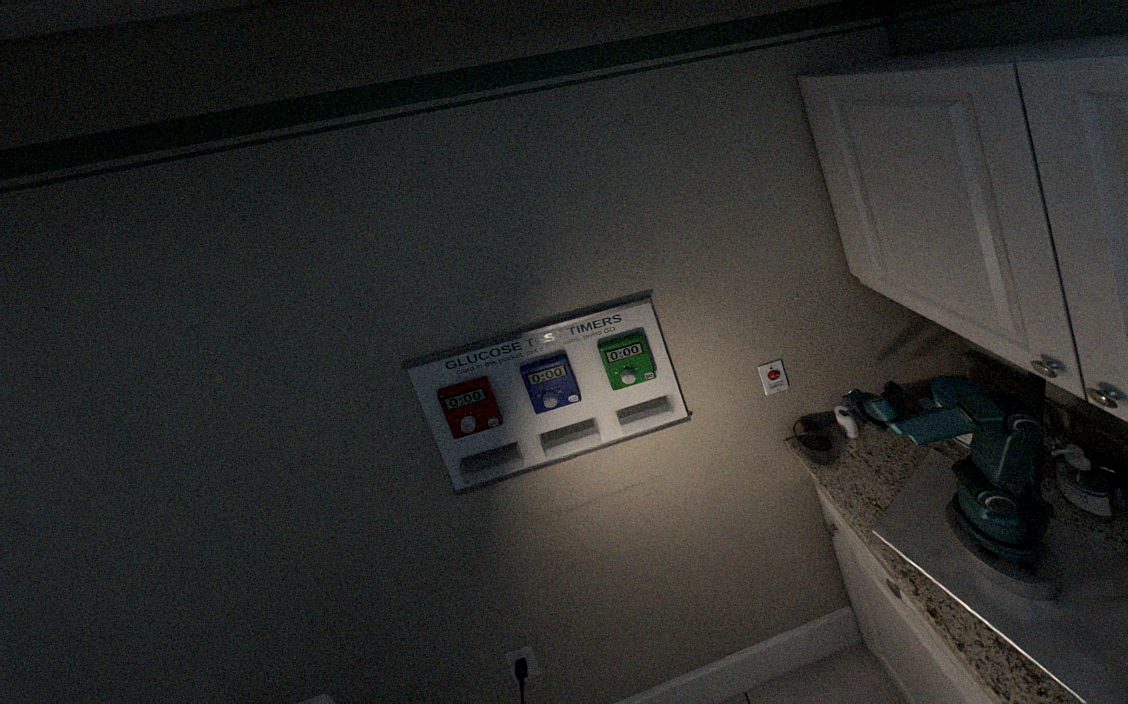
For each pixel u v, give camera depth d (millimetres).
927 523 825
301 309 870
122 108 799
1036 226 611
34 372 800
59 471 816
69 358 808
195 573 865
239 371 857
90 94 790
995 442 717
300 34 841
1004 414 699
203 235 833
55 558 823
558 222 946
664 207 984
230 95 827
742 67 996
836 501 901
